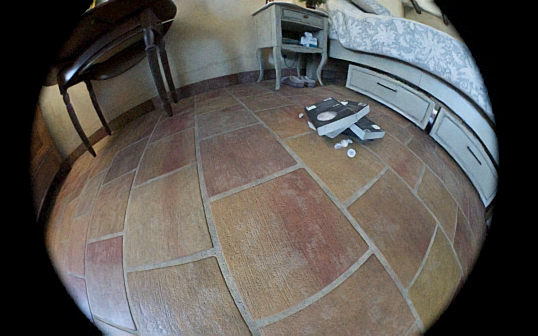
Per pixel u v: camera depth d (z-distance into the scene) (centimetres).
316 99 72.6
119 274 12.0
